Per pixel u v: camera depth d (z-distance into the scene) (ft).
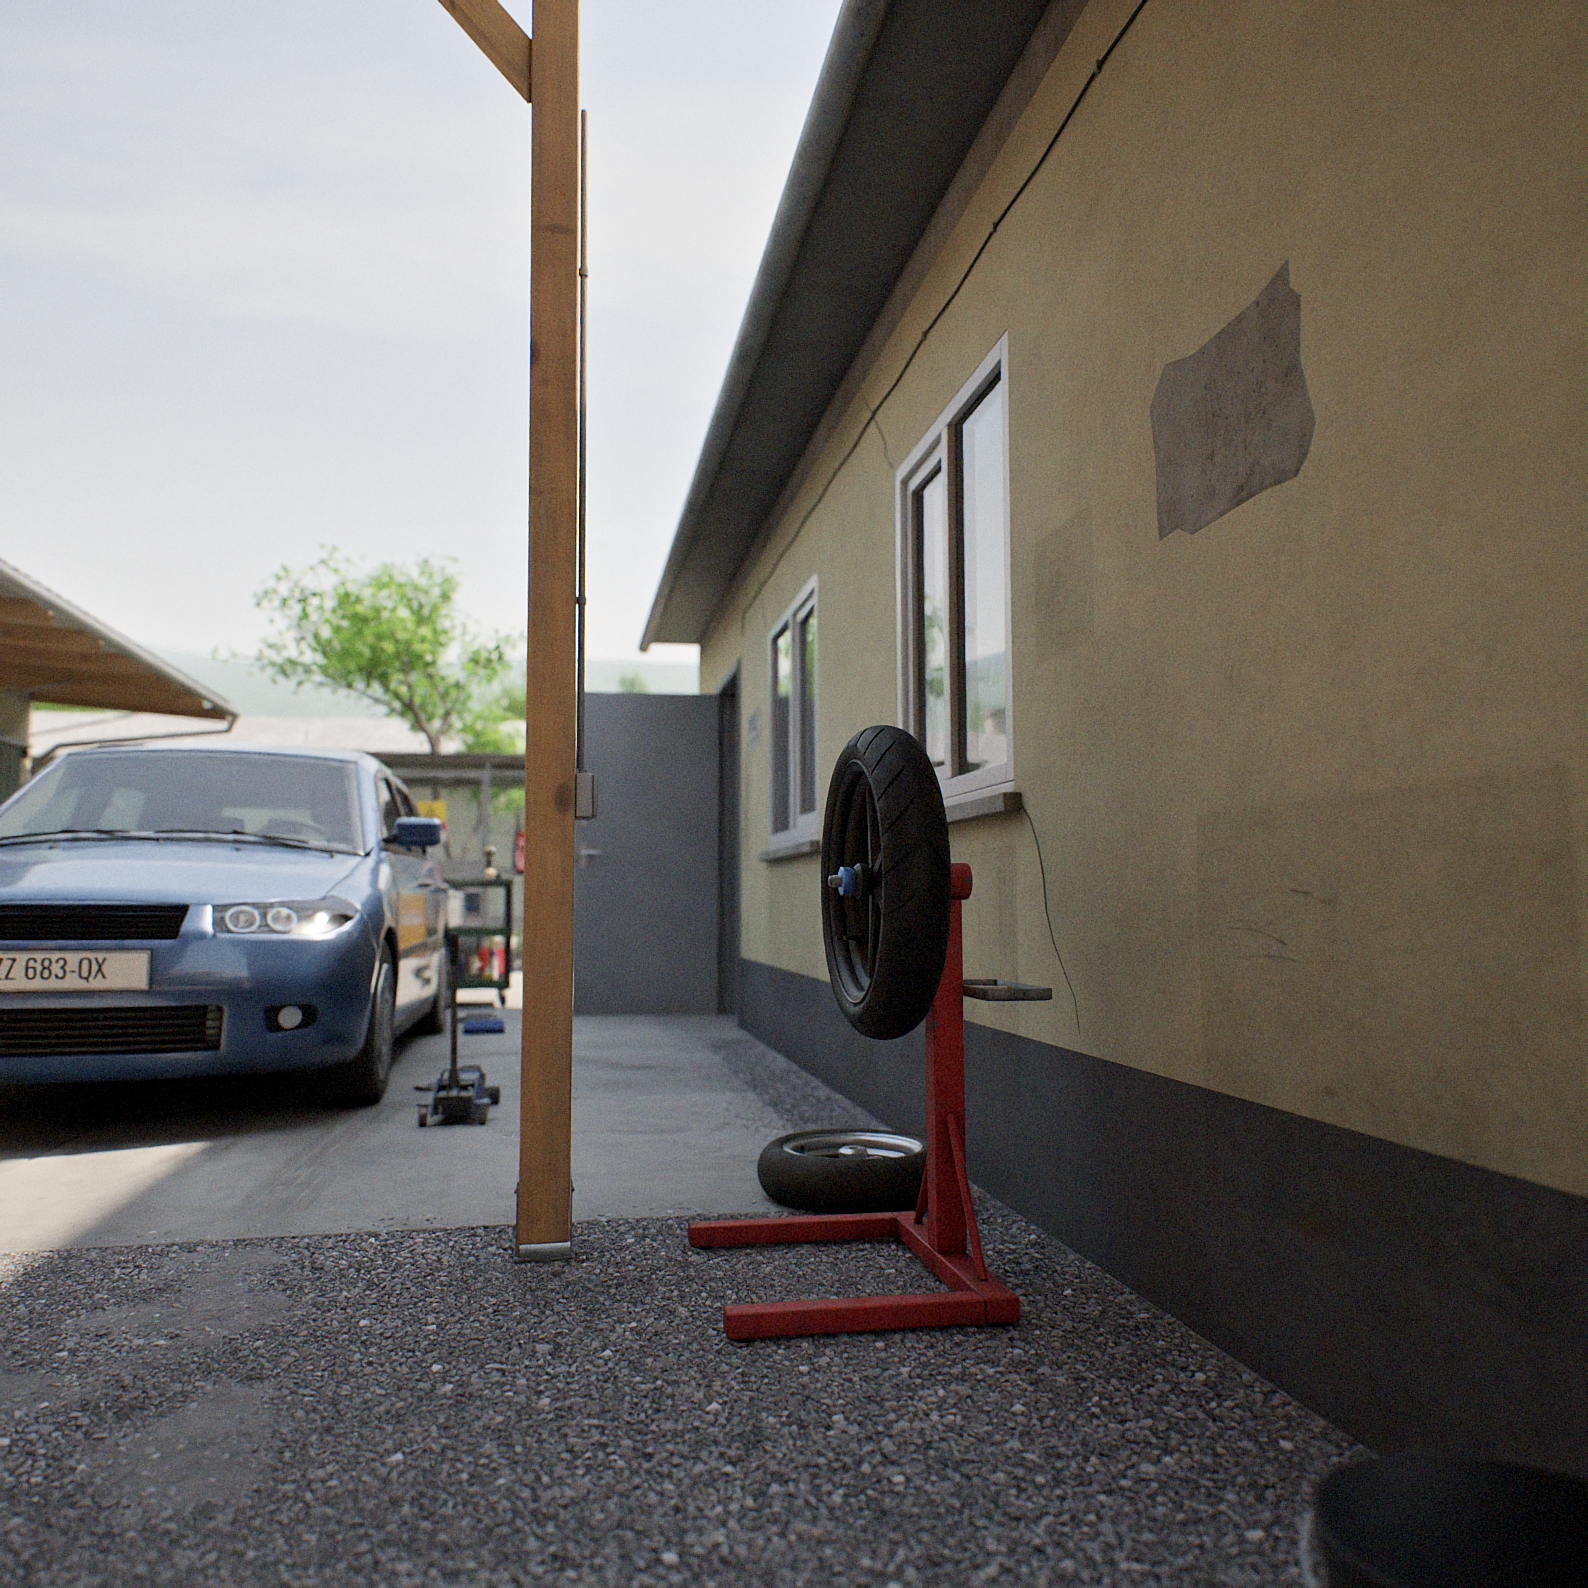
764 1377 6.182
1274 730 6.133
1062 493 8.730
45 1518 4.907
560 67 8.856
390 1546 4.645
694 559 23.520
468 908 46.244
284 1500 5.005
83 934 12.742
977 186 10.611
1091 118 8.364
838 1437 5.502
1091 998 8.164
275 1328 6.969
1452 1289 4.918
